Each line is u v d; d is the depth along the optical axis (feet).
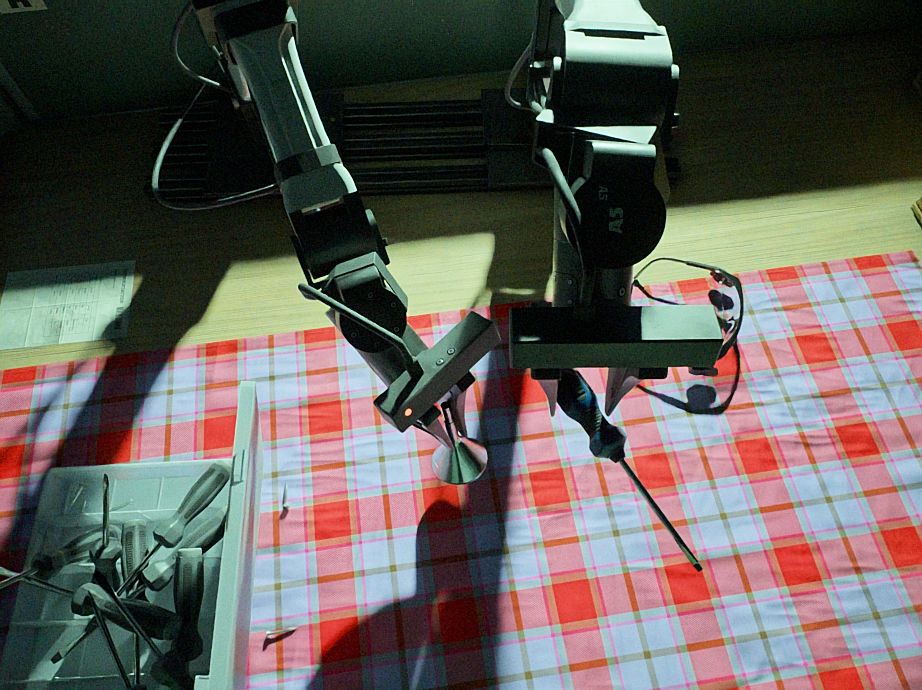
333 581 2.478
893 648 2.372
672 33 3.673
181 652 2.111
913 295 3.049
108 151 3.459
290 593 2.459
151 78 3.427
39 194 3.328
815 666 2.346
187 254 3.160
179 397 2.819
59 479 2.657
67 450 2.712
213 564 2.500
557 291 1.571
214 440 2.731
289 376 2.864
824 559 2.513
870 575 2.486
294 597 2.452
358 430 2.751
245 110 2.849
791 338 2.947
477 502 2.613
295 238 2.028
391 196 3.320
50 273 3.110
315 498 2.621
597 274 1.497
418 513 2.594
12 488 2.640
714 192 3.331
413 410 1.855
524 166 3.253
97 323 2.987
